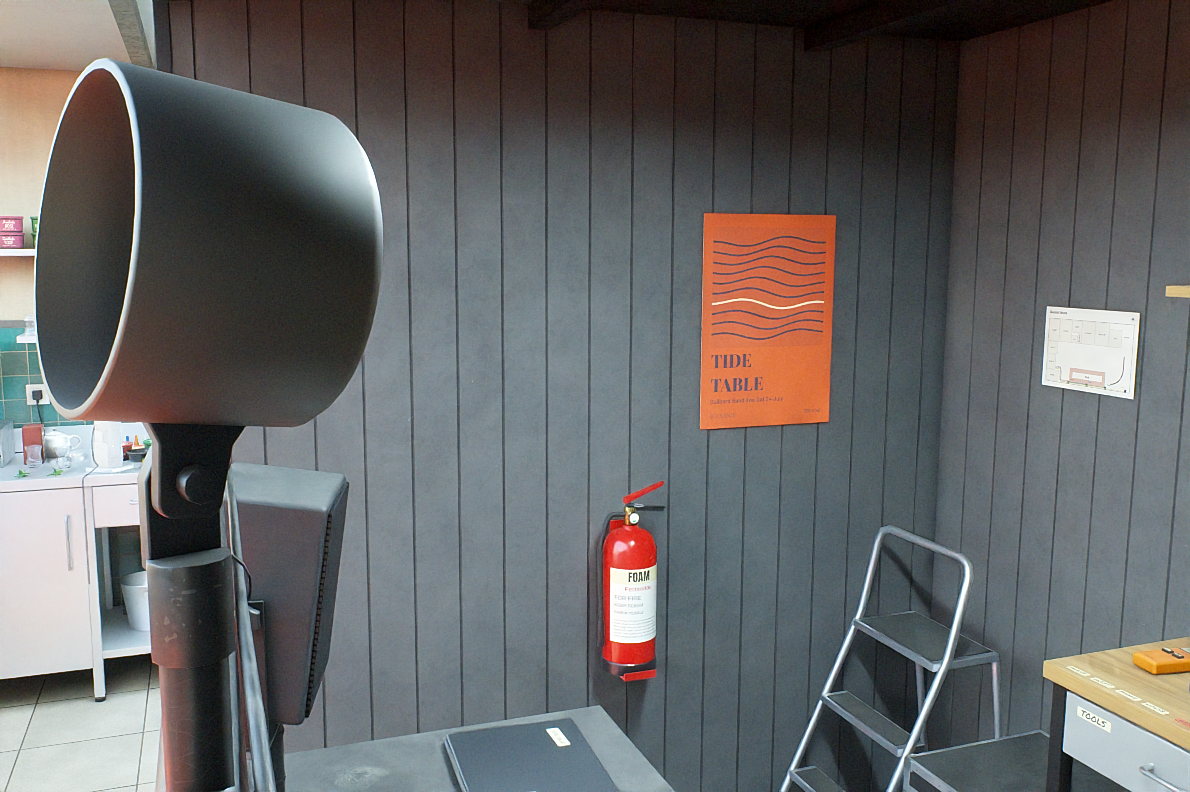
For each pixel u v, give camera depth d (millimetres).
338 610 2661
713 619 3047
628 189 2782
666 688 3024
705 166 2850
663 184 2814
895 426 3180
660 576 2968
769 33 2863
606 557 2775
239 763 380
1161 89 2447
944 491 3235
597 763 1647
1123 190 2560
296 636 1407
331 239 308
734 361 2951
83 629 3990
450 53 2574
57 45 3721
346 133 331
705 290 2891
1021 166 2873
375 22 2504
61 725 3862
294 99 2464
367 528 2661
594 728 1812
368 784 1620
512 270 2701
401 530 2690
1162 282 2467
